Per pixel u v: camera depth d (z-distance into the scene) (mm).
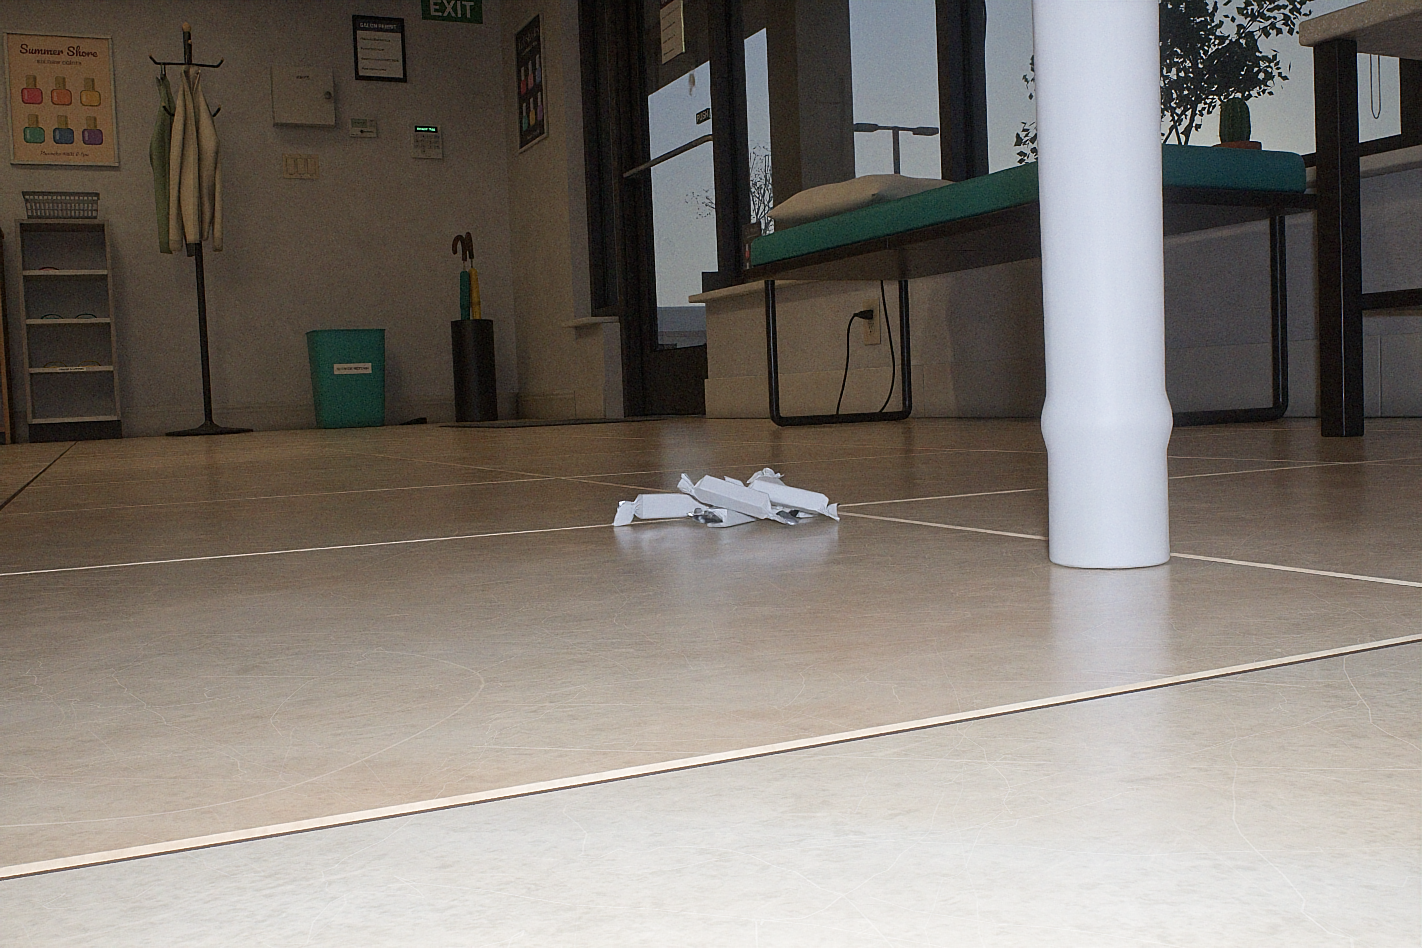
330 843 246
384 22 6252
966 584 536
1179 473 1094
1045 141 566
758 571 601
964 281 3193
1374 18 1479
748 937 196
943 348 3290
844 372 3700
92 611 556
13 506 1293
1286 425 1989
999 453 1527
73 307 5713
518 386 6590
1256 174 2061
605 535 786
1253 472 1072
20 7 5604
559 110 5778
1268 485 943
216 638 477
